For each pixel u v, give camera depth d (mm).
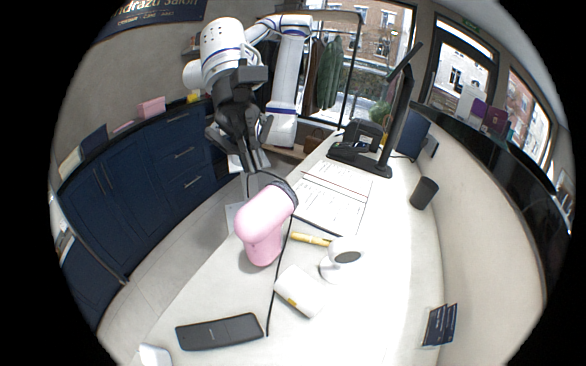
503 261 121
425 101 1368
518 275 69
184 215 1131
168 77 718
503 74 584
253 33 420
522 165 62
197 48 679
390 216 449
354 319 223
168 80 733
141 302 469
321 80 1224
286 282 221
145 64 465
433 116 362
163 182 821
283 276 227
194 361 101
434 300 241
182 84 874
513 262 94
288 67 632
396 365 137
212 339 133
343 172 582
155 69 571
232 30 185
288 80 666
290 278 226
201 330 139
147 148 639
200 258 921
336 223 393
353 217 416
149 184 714
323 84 1226
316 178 529
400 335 189
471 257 220
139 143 561
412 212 475
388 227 413
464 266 230
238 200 1433
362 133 757
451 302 209
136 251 629
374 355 162
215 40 176
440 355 122
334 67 1212
